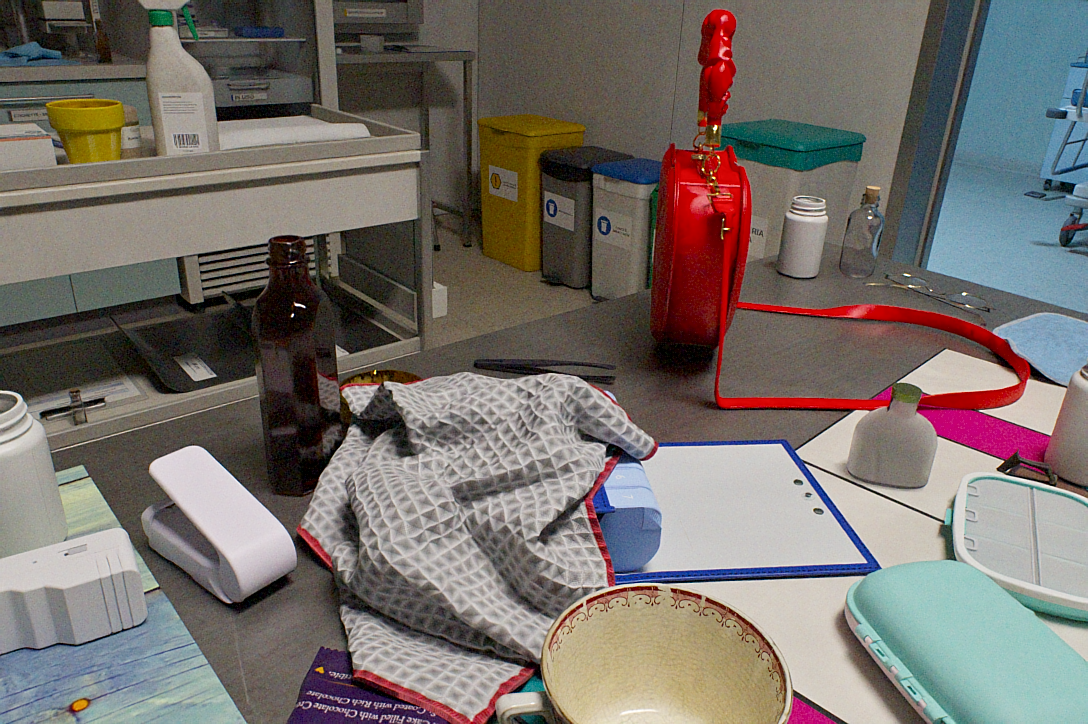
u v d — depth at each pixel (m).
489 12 4.092
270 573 0.423
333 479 0.497
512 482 0.416
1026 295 3.762
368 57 3.405
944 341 0.794
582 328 0.787
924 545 0.493
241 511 0.433
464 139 3.879
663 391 0.671
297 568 0.454
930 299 0.904
